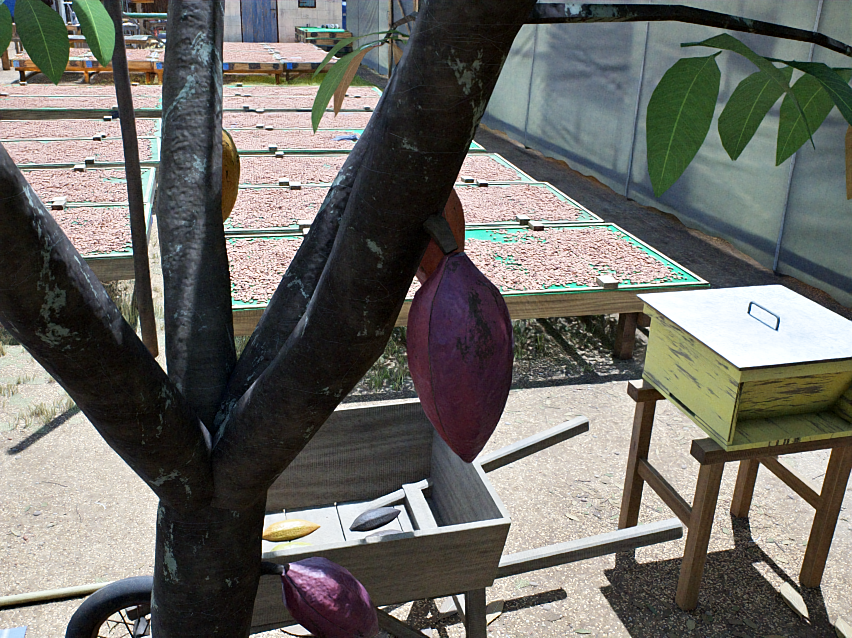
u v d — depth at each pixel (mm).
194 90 1016
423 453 2520
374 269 666
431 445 2525
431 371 640
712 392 2413
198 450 851
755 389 2384
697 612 2613
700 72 729
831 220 5266
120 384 723
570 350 4496
